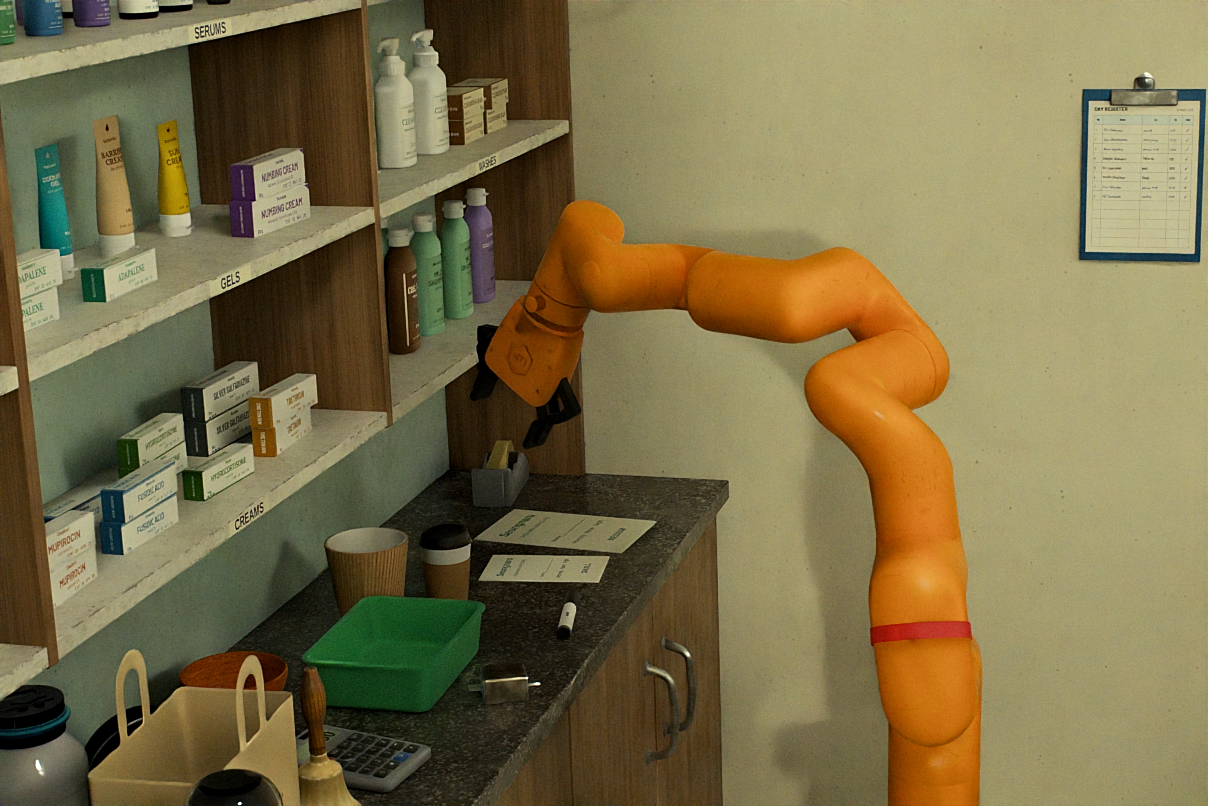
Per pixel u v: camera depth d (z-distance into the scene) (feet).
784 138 10.160
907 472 6.921
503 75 10.295
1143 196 9.735
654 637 9.544
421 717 7.816
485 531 9.879
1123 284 9.900
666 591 9.720
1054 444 10.180
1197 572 10.149
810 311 7.129
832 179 10.147
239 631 8.636
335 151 7.961
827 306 7.167
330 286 8.107
